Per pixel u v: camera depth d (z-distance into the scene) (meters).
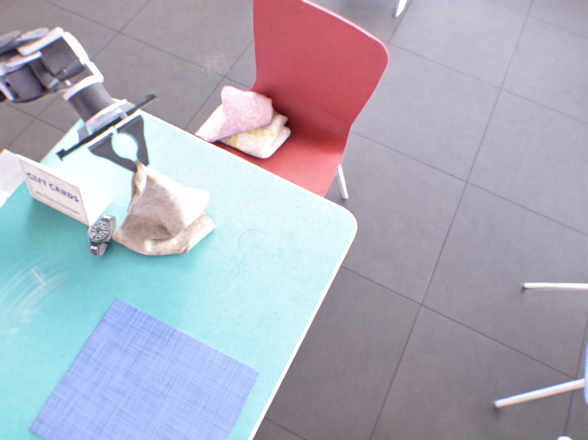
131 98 1.957
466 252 1.724
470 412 1.470
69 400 0.742
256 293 0.842
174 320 0.811
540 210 1.826
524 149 1.958
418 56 2.167
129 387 0.756
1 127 1.853
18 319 0.795
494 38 2.256
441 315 1.609
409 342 1.560
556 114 2.058
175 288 0.838
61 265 0.844
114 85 1.983
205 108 1.955
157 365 0.775
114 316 0.807
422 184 1.848
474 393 1.497
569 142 1.991
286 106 1.397
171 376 0.768
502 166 1.911
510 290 1.666
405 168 1.877
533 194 1.858
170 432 0.730
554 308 1.645
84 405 0.740
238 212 0.914
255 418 0.748
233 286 0.846
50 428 0.722
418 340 1.565
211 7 2.235
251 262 0.869
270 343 0.804
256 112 1.319
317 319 1.578
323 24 1.148
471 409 1.474
